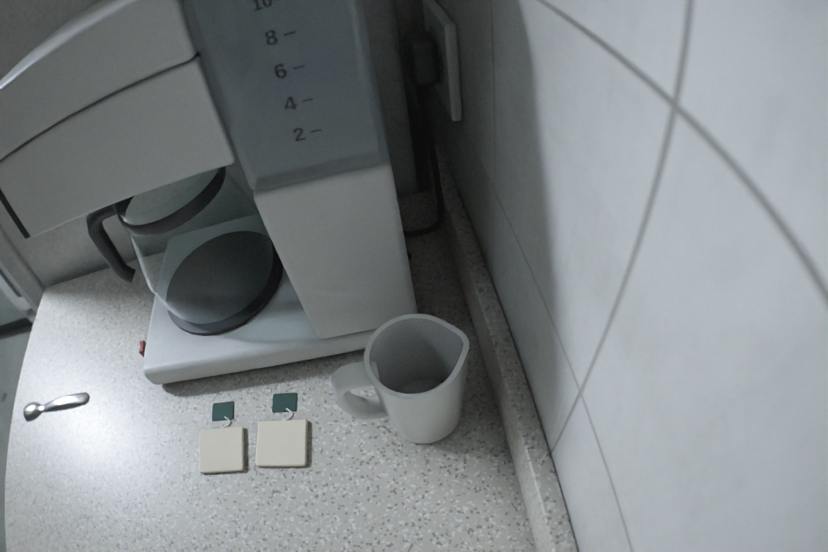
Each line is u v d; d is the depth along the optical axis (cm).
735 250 8.3
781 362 7.0
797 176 5.8
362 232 30.0
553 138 18.0
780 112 5.8
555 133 17.6
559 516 25.0
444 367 35.8
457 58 30.6
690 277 10.5
